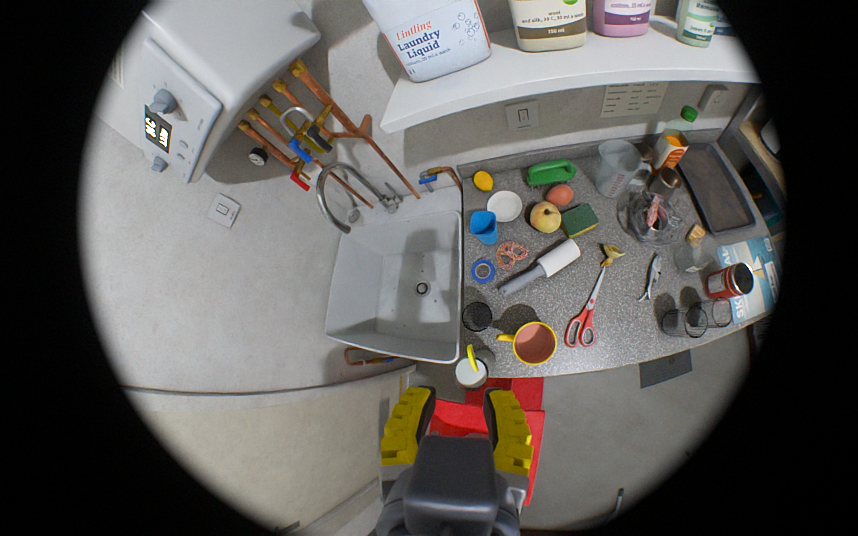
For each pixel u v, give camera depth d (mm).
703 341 187
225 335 367
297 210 716
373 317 951
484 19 277
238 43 140
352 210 939
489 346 434
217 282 390
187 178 259
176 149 185
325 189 827
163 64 76
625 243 393
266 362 454
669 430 355
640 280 338
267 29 173
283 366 503
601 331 337
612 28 153
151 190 241
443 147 603
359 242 978
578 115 435
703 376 394
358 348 833
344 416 723
